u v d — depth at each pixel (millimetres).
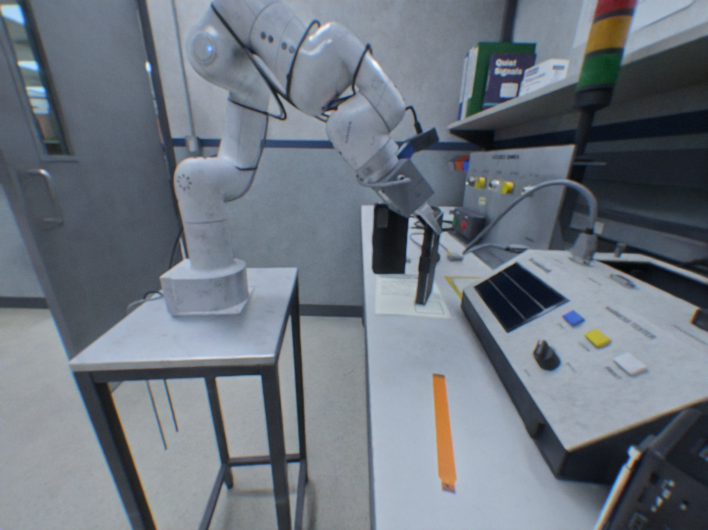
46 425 1283
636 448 167
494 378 379
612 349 278
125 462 500
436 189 1877
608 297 327
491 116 1144
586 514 233
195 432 1261
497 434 300
